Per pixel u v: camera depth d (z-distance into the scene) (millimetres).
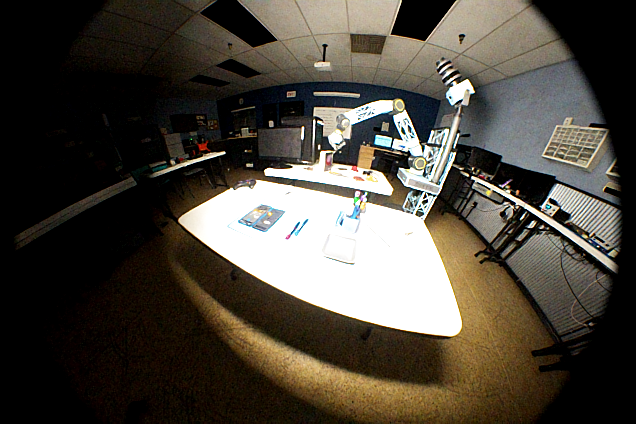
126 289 521
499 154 1058
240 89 3302
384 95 2877
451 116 2082
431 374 367
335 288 311
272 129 1050
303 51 1604
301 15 775
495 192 912
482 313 567
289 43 1352
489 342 382
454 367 355
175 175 3303
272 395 344
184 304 623
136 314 430
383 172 4000
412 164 916
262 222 511
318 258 390
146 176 882
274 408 294
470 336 468
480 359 327
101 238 725
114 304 390
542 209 451
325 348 564
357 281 329
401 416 236
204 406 223
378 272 352
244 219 512
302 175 1081
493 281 775
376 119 3363
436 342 509
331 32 1079
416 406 257
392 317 243
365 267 368
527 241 643
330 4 603
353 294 298
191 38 738
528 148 602
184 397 220
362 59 1700
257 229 474
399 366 446
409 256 402
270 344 558
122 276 582
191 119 3157
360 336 617
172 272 791
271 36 1135
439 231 1522
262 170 3279
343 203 692
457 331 183
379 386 378
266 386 375
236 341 535
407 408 260
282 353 526
